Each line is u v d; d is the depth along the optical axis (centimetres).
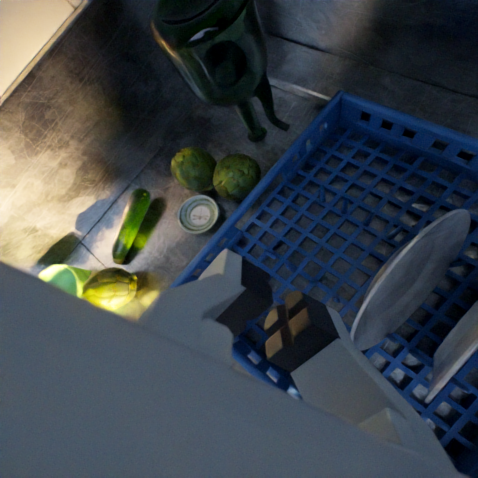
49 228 60.1
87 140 53.9
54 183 54.6
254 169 50.2
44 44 41.7
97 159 58.1
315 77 56.9
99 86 49.3
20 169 48.4
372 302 33.3
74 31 41.8
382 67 52.7
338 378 6.4
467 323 26.7
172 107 63.6
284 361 7.2
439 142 46.7
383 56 50.5
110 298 52.7
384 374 41.8
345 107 48.8
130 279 56.1
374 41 48.9
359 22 47.5
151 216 64.4
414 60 47.5
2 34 37.9
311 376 6.8
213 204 58.2
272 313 8.4
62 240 64.7
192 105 67.5
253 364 40.5
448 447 38.7
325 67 56.8
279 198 54.1
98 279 53.2
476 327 24.7
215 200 60.2
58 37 41.0
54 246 64.1
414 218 47.4
